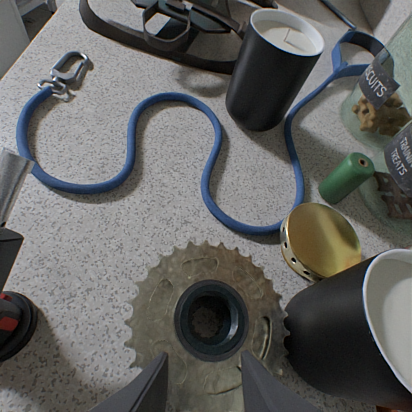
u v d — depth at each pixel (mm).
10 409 162
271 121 309
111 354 187
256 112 296
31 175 239
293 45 265
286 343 195
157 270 186
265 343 183
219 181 285
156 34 384
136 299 173
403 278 154
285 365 209
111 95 312
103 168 260
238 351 172
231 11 486
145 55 364
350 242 239
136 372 185
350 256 232
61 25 354
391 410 190
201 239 247
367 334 124
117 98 311
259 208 279
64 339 185
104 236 227
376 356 121
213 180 283
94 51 344
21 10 1563
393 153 277
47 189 236
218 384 164
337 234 240
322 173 327
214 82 368
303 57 242
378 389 129
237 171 297
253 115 301
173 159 285
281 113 304
